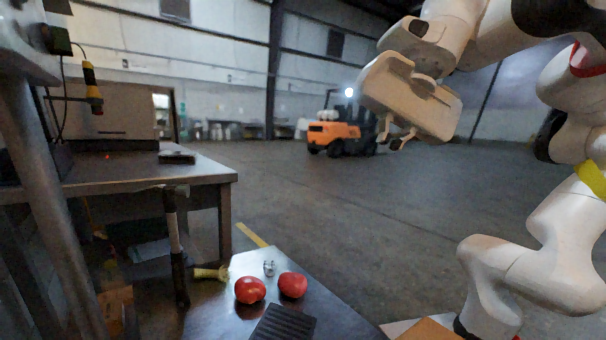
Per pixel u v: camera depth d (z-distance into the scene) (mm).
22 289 619
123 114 1069
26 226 847
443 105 402
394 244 2285
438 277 1812
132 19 8827
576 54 407
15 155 271
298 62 12896
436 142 426
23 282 615
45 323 680
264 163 6207
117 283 1082
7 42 171
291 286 615
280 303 622
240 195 3527
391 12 14223
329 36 13153
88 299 374
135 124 1106
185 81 10470
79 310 372
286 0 11379
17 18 199
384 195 3872
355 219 2841
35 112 275
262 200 3354
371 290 1635
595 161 500
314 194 3747
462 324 650
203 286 671
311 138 7660
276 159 6934
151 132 1152
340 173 5414
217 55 10736
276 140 13349
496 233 2639
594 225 490
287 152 8590
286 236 2342
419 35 353
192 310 586
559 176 6358
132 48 9135
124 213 735
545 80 458
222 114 11841
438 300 1571
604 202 490
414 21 349
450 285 1727
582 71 390
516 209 3487
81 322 381
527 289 514
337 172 5509
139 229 1681
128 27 8853
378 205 3376
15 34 185
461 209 3373
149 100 1112
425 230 2629
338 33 13471
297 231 2460
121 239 1539
